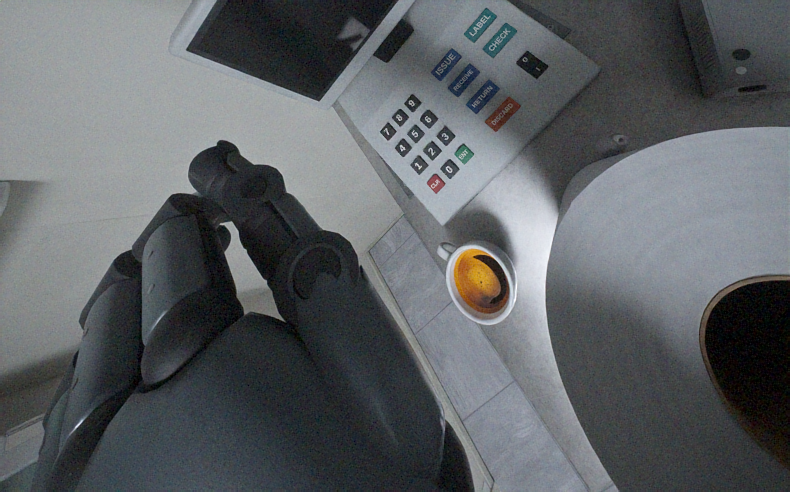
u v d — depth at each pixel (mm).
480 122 320
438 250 298
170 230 82
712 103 250
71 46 259
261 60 273
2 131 268
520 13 313
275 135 494
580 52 289
